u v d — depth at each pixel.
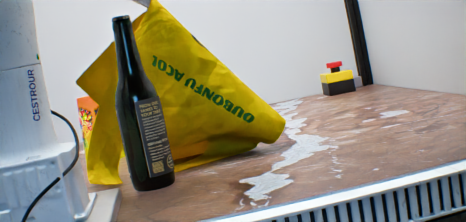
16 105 0.677
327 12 1.697
